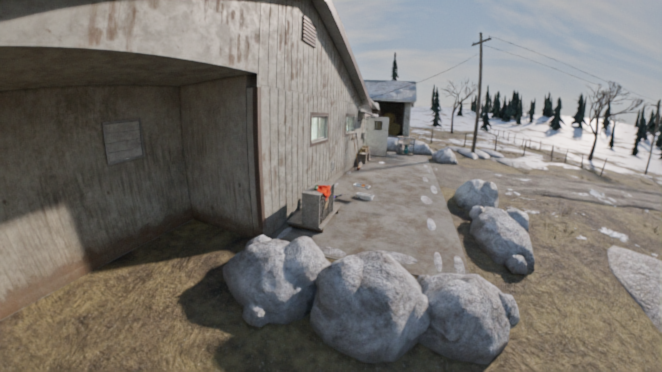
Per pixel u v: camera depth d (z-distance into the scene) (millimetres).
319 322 1910
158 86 3026
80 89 1933
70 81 1620
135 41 1290
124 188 2782
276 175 3681
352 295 1789
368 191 6015
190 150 3680
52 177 1785
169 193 3585
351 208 4916
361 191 6005
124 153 2705
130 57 1414
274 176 3628
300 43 3684
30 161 1507
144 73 2074
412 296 1771
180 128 3609
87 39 954
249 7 2343
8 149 1247
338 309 1753
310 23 3823
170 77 2545
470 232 3736
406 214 4619
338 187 6294
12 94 1177
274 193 3699
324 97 5136
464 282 1803
